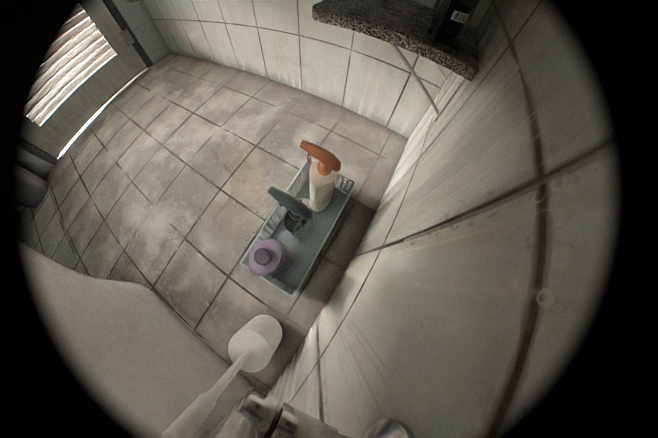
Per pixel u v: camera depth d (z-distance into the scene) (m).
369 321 0.170
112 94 0.799
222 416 0.229
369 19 0.237
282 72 0.738
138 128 0.712
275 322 0.433
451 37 0.207
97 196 0.575
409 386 0.070
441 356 0.067
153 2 0.629
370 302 0.201
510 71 0.117
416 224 0.204
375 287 0.216
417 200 0.244
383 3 0.281
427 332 0.088
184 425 0.102
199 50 0.847
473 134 0.156
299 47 0.590
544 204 0.056
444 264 0.112
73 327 0.149
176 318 0.424
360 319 0.195
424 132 0.425
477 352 0.052
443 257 0.118
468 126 0.176
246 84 0.802
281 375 0.378
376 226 0.437
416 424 0.050
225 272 0.501
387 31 0.229
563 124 0.055
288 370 0.349
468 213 0.114
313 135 0.685
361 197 0.597
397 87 0.538
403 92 0.541
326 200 0.505
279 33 0.570
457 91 0.273
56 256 0.458
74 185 0.592
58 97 0.541
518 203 0.072
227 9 0.551
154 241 0.522
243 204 0.577
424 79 0.465
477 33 0.266
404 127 0.656
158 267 0.492
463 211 0.122
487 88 0.156
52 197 0.563
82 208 0.551
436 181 0.207
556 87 0.062
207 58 0.881
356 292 0.279
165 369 0.241
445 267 0.109
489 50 0.180
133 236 0.523
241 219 0.562
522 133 0.085
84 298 0.215
